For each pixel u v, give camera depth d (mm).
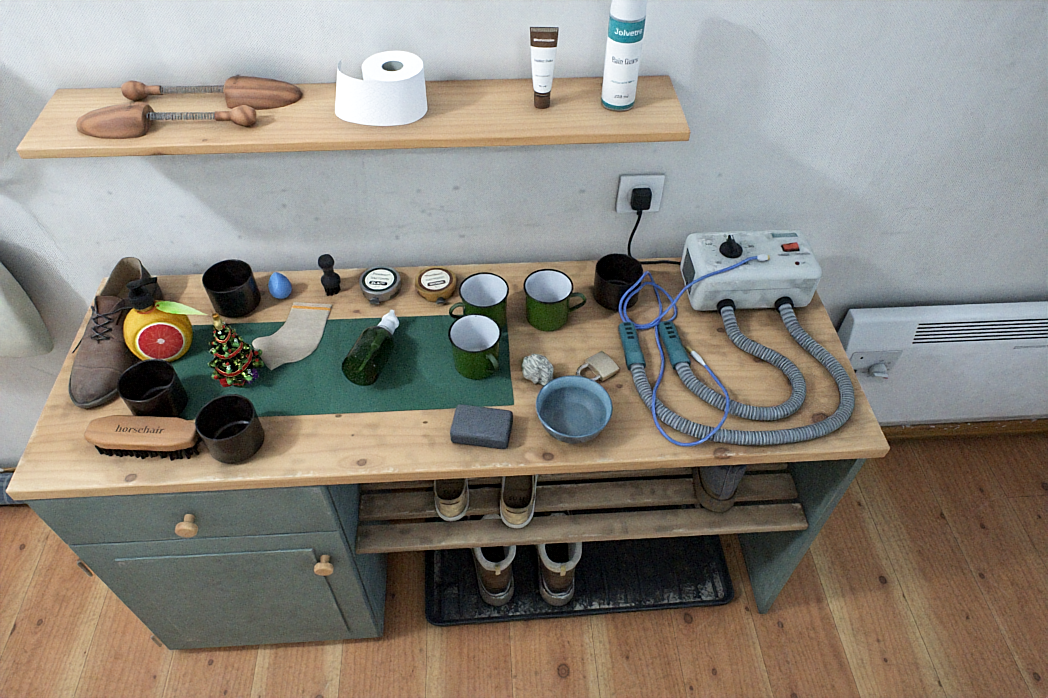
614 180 1389
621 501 1501
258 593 1462
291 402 1258
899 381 1783
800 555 1543
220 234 1425
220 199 1364
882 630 1753
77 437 1208
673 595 1800
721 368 1320
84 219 1378
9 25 1107
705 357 1337
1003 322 1666
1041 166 1429
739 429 1233
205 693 1644
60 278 1481
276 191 1359
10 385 1712
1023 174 1440
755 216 1476
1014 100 1315
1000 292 1691
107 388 1246
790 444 1214
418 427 1229
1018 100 1316
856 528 1928
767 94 1275
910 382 1789
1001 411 1909
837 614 1777
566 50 1192
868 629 1754
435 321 1387
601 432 1226
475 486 1987
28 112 1213
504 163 1345
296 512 1246
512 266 1491
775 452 1204
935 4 1174
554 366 1319
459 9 1132
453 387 1283
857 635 1745
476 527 1459
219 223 1405
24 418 1806
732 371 1316
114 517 1220
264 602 1495
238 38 1144
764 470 1702
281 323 1379
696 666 1694
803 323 1396
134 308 1221
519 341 1358
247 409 1197
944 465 2059
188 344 1299
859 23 1190
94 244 1423
